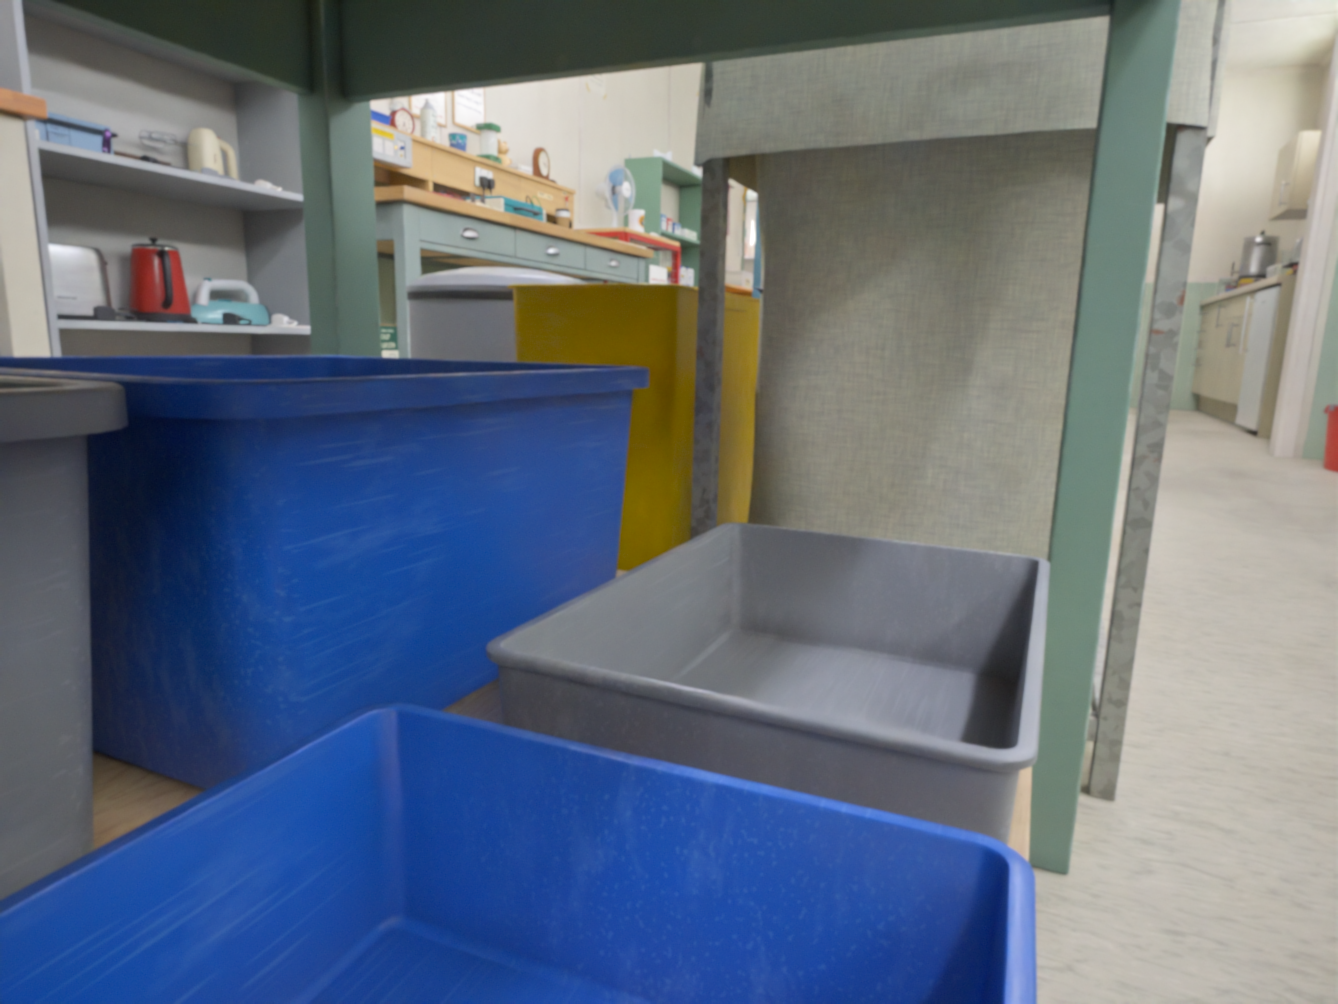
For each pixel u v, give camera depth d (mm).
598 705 402
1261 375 4796
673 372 1014
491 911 345
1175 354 781
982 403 893
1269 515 2466
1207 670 1237
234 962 292
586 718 407
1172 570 1808
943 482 917
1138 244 642
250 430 407
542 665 405
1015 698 611
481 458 567
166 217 2541
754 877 297
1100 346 664
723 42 765
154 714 469
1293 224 6655
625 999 323
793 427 969
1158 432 797
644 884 315
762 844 294
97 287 2205
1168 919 689
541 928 336
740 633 739
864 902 282
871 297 918
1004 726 569
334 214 950
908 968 279
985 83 799
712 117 914
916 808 345
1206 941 664
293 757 311
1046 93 778
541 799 328
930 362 906
